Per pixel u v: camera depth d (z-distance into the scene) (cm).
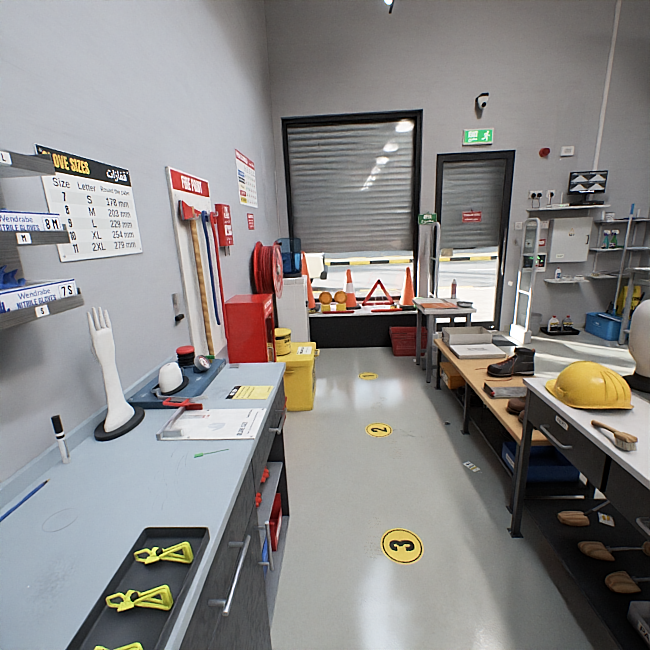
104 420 110.0
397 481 210.1
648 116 417.2
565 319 468.5
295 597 146.1
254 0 353.4
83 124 108.7
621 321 424.5
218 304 218.5
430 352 330.7
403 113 433.4
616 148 427.2
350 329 439.7
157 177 152.5
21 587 59.4
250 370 148.7
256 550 102.7
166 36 164.5
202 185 198.2
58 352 96.5
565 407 128.4
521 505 165.9
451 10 397.8
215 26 233.6
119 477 85.6
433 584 149.0
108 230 118.1
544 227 450.5
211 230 210.2
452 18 399.7
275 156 444.3
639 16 392.5
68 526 71.6
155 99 152.7
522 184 441.6
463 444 242.6
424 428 263.7
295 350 306.3
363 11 401.2
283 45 412.8
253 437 98.9
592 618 133.8
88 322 97.3
